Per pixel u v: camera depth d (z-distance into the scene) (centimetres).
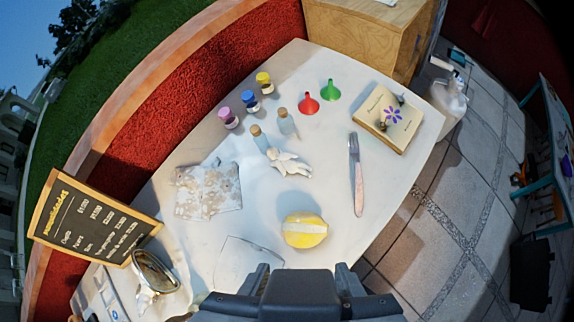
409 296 76.4
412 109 35.4
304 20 56.4
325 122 45.3
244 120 53.9
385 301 7.5
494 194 62.0
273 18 49.3
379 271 88.6
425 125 35.1
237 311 9.1
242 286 14.0
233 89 59.3
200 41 41.6
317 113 46.8
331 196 40.2
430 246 79.4
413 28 41.4
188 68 46.5
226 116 49.1
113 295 53.3
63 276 56.6
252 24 47.3
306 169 43.9
